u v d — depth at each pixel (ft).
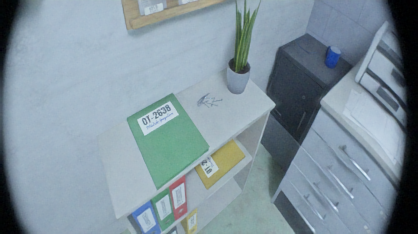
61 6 1.555
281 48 4.163
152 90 2.735
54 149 2.195
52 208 2.603
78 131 2.305
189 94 3.060
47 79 1.774
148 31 2.246
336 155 2.705
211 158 3.791
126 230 4.243
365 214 2.465
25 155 1.958
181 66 2.844
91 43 1.902
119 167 2.256
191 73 3.047
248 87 3.216
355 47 3.814
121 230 4.164
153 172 2.186
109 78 2.233
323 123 2.763
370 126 2.328
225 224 4.433
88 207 3.108
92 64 2.019
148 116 2.684
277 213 4.606
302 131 4.339
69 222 2.985
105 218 3.566
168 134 2.513
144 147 2.380
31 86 1.691
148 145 2.400
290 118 4.549
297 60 3.908
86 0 1.672
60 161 2.332
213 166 3.688
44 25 1.530
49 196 2.467
